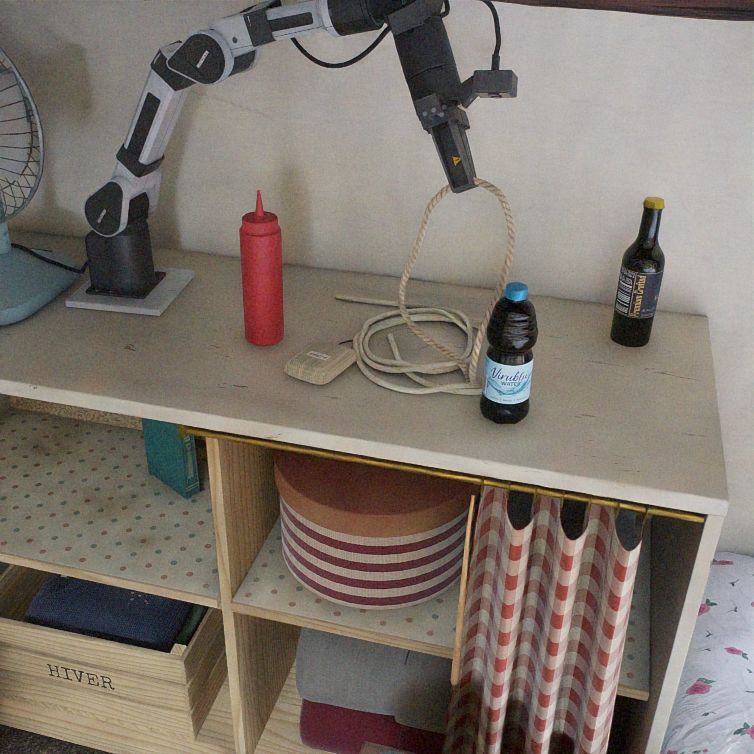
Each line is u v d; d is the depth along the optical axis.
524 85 1.215
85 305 1.283
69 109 1.410
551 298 1.345
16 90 1.122
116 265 1.284
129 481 1.546
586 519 1.008
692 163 1.208
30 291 1.265
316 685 1.426
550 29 1.172
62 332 1.225
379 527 1.212
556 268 1.331
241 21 1.049
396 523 1.211
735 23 1.113
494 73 0.959
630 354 1.200
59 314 1.271
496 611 1.062
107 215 1.232
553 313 1.301
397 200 1.343
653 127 1.198
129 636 1.533
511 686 1.219
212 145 1.377
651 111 1.189
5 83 1.124
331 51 1.260
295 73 1.288
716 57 1.138
